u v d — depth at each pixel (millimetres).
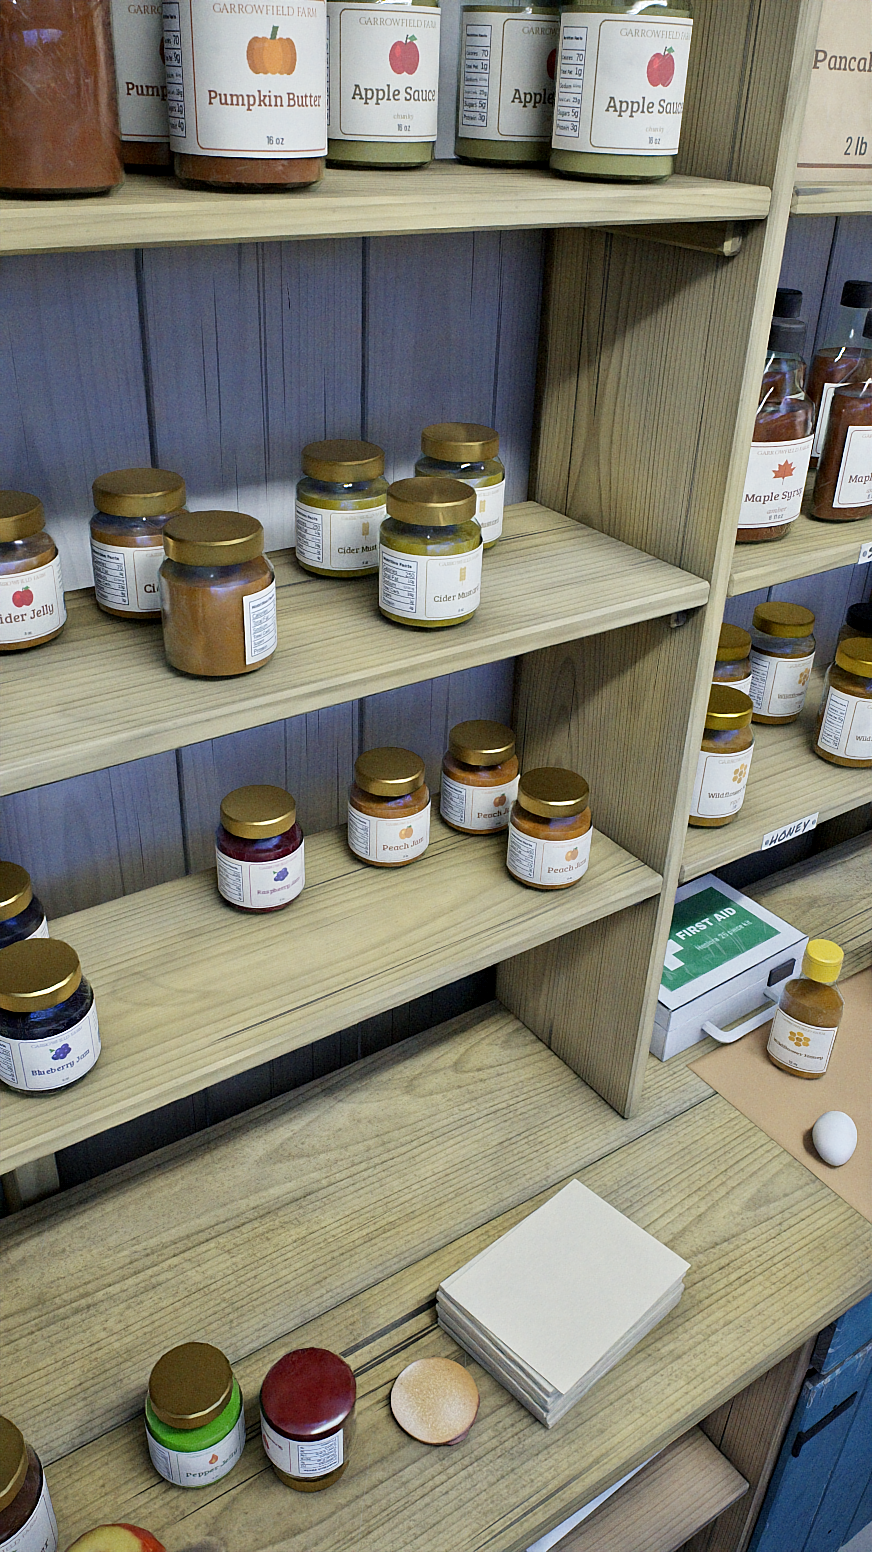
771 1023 1336
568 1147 1174
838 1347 1147
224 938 954
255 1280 1034
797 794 1176
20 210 530
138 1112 813
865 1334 1179
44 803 1021
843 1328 1129
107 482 781
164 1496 874
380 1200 1111
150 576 784
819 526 1031
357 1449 911
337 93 728
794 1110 1225
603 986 1174
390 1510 873
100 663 754
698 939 1346
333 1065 1389
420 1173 1140
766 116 765
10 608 737
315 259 945
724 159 801
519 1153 1166
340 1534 857
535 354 1107
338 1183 1126
